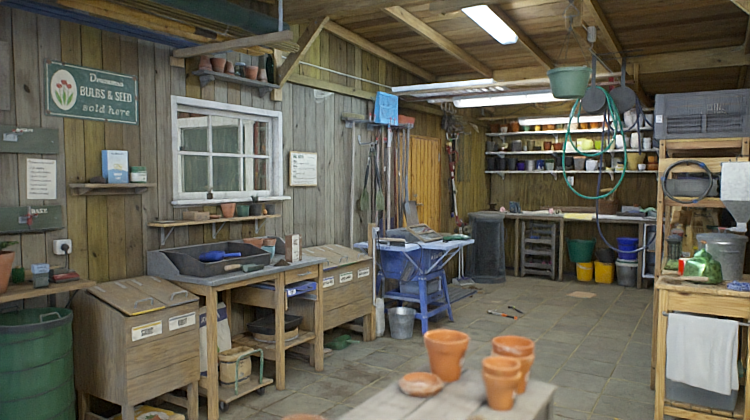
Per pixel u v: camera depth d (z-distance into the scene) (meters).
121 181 3.211
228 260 3.403
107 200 3.253
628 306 6.275
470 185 8.101
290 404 3.542
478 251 7.707
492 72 6.474
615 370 4.186
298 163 4.684
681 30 4.875
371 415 1.528
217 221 3.751
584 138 8.042
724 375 2.913
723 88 6.915
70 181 3.062
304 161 4.751
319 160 4.984
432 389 1.657
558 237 8.150
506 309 6.118
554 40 5.280
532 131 8.432
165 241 3.611
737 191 2.970
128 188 3.336
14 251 2.610
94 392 3.015
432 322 5.557
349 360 4.399
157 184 3.549
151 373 2.975
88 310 3.000
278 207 4.539
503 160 8.393
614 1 4.274
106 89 3.216
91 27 3.130
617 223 7.874
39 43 2.895
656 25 4.776
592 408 3.498
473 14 4.125
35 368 2.556
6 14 2.756
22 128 2.823
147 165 3.475
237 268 3.490
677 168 3.630
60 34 2.989
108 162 3.140
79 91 3.081
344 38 5.159
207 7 2.786
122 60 3.301
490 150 8.490
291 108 4.630
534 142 8.159
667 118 3.863
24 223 2.849
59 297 3.036
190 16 2.952
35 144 2.880
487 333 5.172
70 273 2.854
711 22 4.646
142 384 2.930
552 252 7.830
